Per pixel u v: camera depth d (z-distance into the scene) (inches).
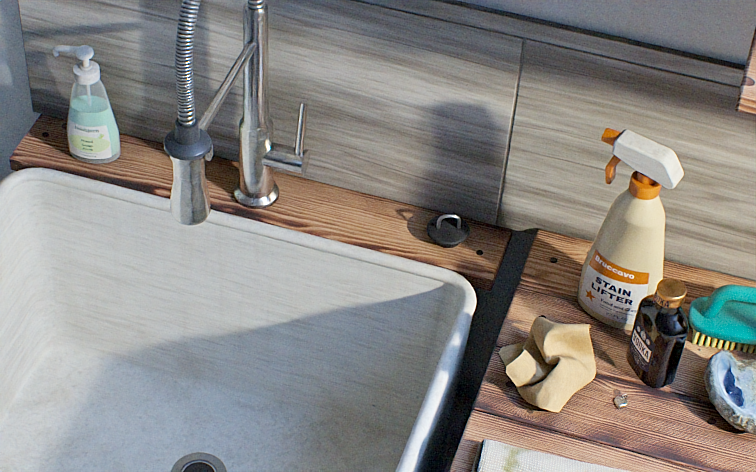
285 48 74.25
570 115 72.07
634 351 70.75
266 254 78.58
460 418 87.09
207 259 80.11
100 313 85.59
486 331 84.82
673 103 69.85
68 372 87.31
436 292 76.89
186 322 83.97
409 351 80.36
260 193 78.14
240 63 70.38
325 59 74.00
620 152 66.98
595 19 68.42
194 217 68.58
